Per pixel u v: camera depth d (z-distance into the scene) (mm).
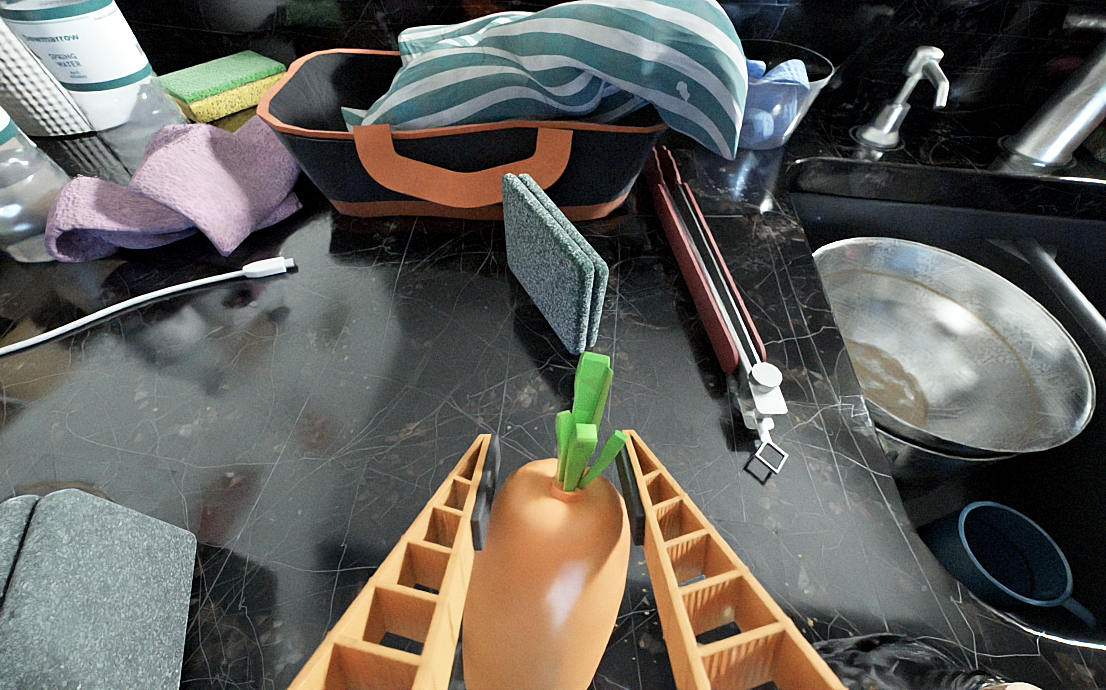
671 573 73
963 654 185
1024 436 380
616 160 331
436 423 245
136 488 218
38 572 131
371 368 267
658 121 351
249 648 180
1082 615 341
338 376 263
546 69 292
